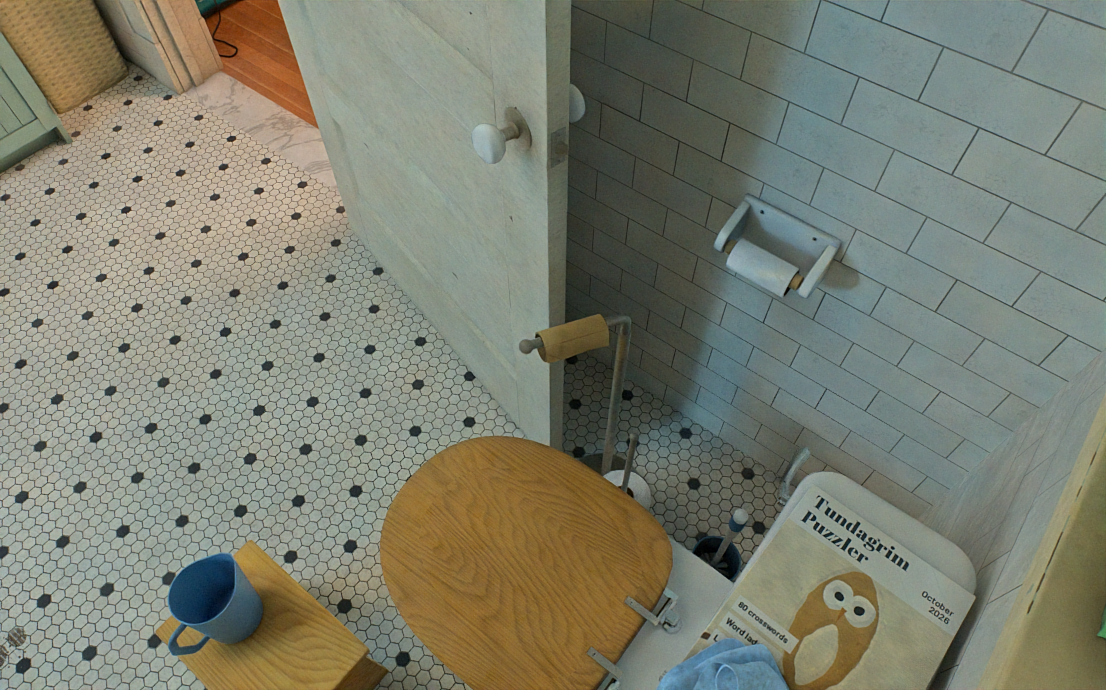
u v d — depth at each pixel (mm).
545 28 798
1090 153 820
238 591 1183
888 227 1057
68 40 2305
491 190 1177
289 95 2454
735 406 1620
